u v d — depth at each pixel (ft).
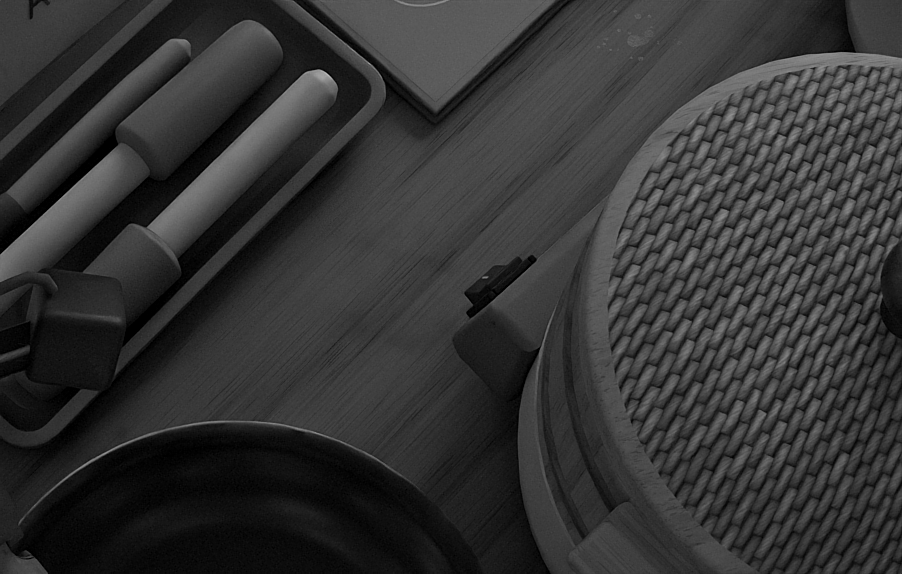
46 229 2.295
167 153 2.354
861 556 1.706
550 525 2.107
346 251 2.433
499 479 2.346
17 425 2.273
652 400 1.749
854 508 1.711
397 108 2.515
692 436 1.732
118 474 2.183
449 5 2.554
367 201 2.461
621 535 1.774
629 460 1.742
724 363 1.747
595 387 1.768
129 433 2.313
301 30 2.496
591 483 1.892
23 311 2.343
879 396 1.743
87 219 2.319
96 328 1.520
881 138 1.854
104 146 2.437
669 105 2.564
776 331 1.759
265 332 2.381
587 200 2.498
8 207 2.339
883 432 1.734
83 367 1.540
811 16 2.644
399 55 2.518
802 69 1.908
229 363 2.360
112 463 2.168
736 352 1.751
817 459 1.722
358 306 2.407
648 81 2.574
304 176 2.407
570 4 2.604
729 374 1.744
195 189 2.342
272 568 2.257
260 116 2.395
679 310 1.768
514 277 2.215
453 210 2.471
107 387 1.561
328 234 2.438
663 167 1.844
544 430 2.027
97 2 1.482
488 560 2.307
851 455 1.725
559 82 2.557
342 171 2.473
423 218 2.462
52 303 1.517
